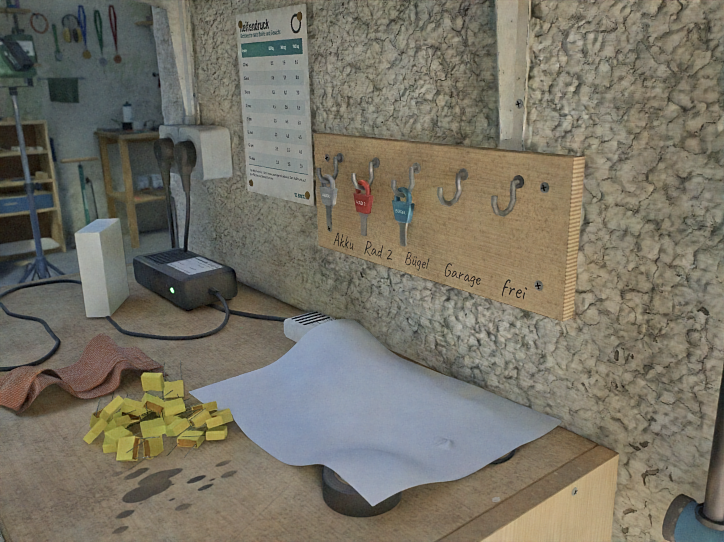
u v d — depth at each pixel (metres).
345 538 0.442
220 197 1.006
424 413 0.594
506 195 0.556
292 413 0.603
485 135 0.584
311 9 0.745
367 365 0.642
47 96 4.826
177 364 0.716
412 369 0.683
